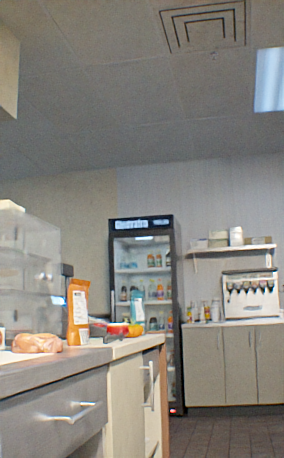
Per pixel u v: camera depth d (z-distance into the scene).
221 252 5.479
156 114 4.420
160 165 5.825
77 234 5.871
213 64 3.539
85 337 1.400
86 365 1.047
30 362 0.832
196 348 4.655
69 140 4.984
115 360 1.341
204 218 5.594
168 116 4.473
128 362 1.484
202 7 2.818
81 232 5.865
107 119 4.495
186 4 2.796
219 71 3.647
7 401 0.701
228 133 4.932
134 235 4.985
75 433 0.972
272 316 4.888
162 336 2.096
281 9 2.857
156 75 3.691
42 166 5.785
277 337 4.518
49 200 6.032
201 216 5.606
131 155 5.519
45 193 6.062
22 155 5.355
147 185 5.810
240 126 4.752
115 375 1.321
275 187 5.493
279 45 3.264
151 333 2.177
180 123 4.645
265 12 2.892
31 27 2.984
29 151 5.254
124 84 3.821
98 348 1.218
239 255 5.431
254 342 4.553
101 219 5.845
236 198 5.562
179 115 4.457
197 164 5.734
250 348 4.550
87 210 5.904
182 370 4.797
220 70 3.631
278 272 5.306
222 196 5.600
